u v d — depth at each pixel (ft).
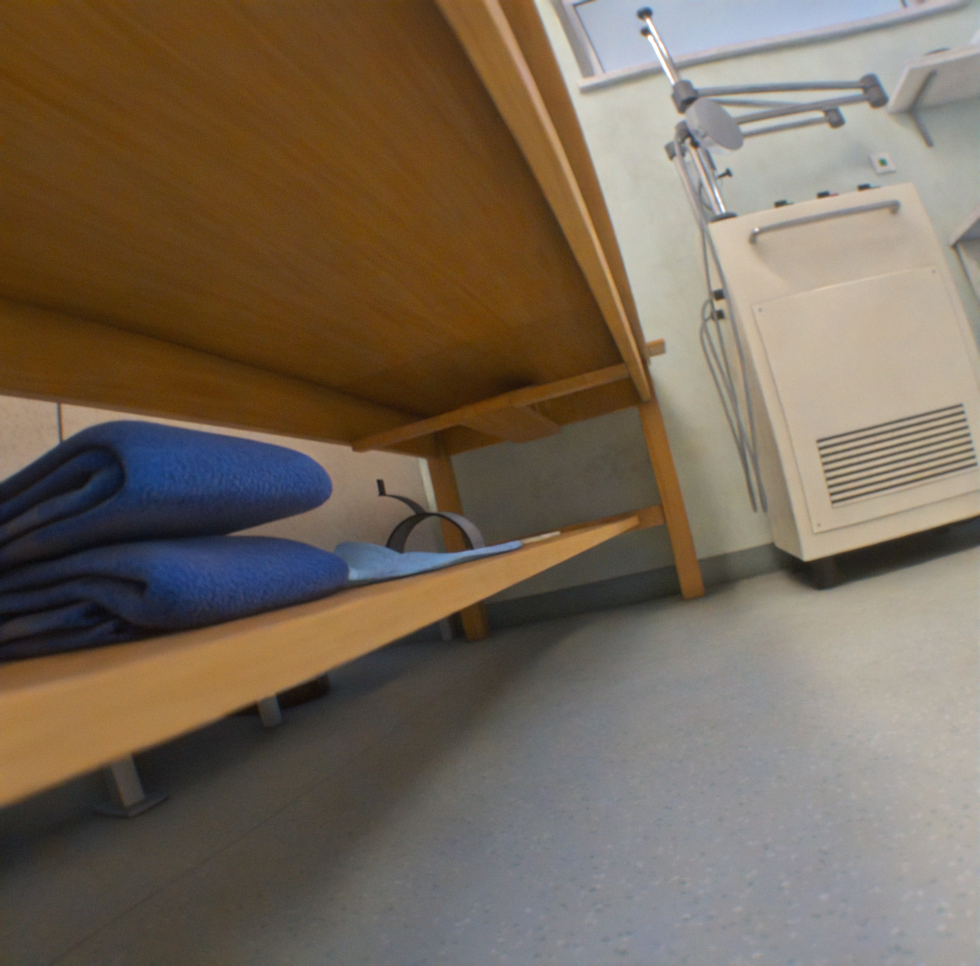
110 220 1.611
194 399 2.756
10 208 1.339
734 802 1.460
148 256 1.901
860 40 4.945
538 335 3.986
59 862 1.628
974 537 3.919
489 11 0.867
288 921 1.253
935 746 1.340
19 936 1.177
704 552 5.502
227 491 0.974
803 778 1.463
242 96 1.307
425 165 1.870
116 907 1.322
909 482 3.627
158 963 1.057
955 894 0.797
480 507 6.105
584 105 5.826
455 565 1.703
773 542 5.307
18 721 0.306
